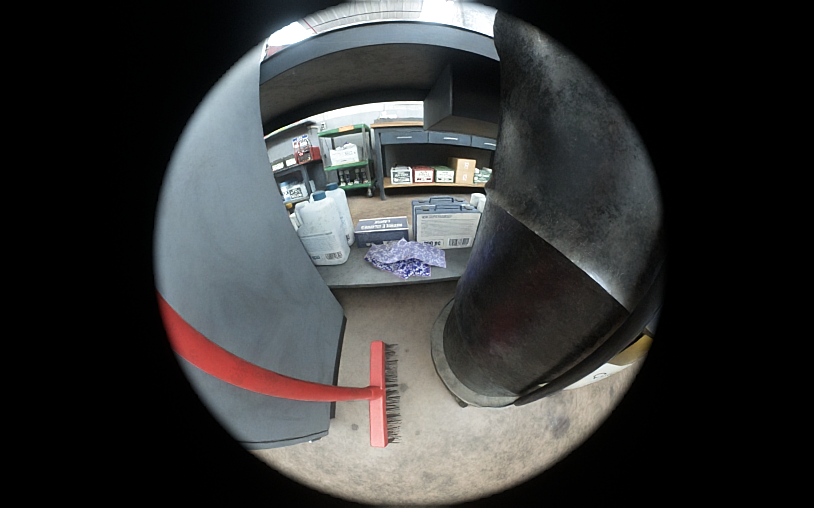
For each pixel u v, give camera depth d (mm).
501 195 118
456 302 272
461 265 543
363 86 334
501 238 127
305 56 78
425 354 458
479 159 2056
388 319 574
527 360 102
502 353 135
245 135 109
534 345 93
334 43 75
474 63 179
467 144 1350
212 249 91
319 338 331
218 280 97
